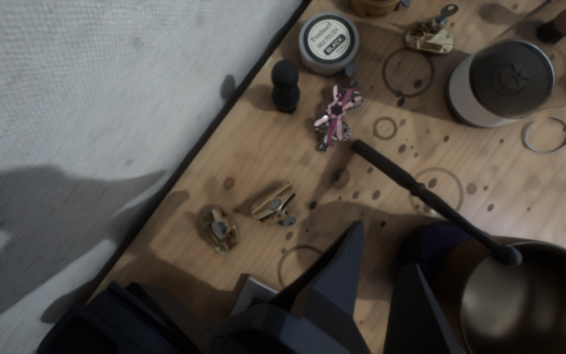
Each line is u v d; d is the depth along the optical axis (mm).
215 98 290
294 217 279
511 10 294
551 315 196
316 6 305
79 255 250
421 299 98
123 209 268
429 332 88
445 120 288
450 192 282
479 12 296
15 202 153
